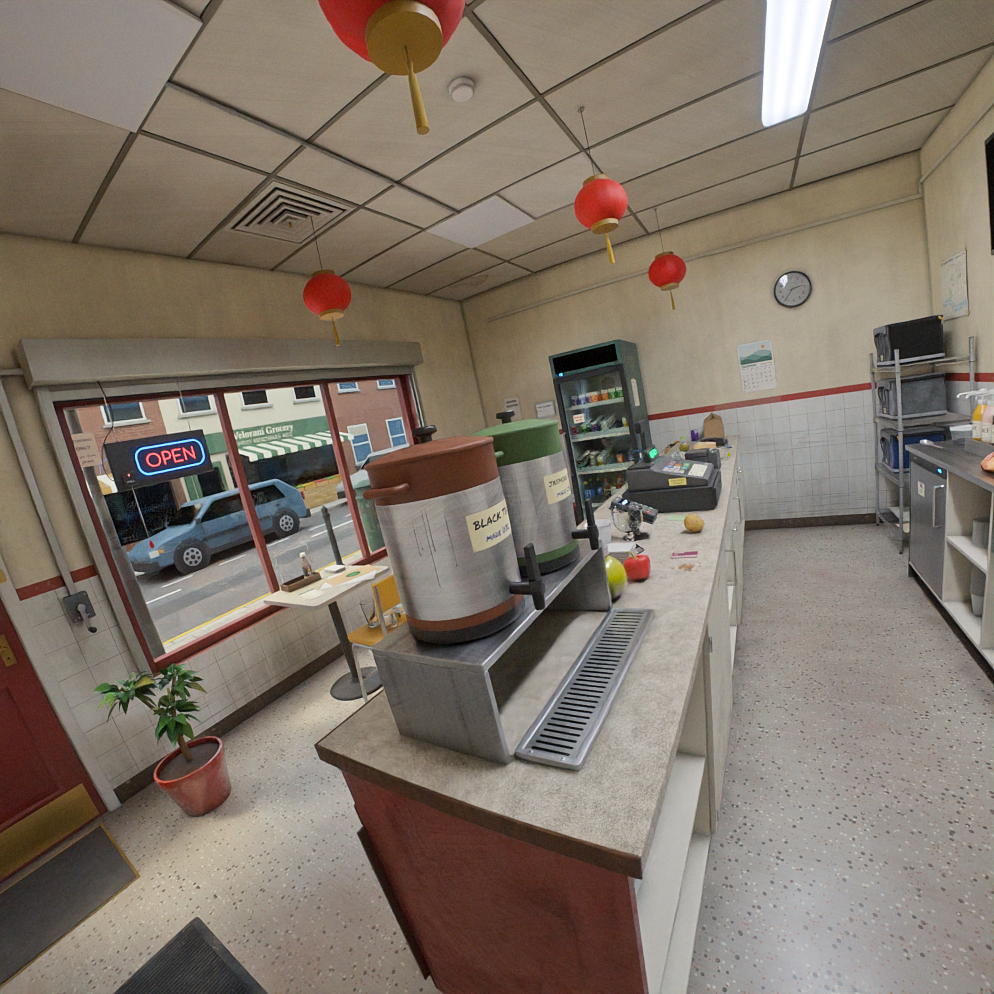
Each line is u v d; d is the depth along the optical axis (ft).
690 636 3.119
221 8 3.555
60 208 5.536
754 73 5.862
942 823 3.803
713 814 4.017
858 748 4.962
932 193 8.631
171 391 7.687
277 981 3.692
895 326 8.995
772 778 4.921
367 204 7.917
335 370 11.152
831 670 6.479
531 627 3.838
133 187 5.618
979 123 6.510
